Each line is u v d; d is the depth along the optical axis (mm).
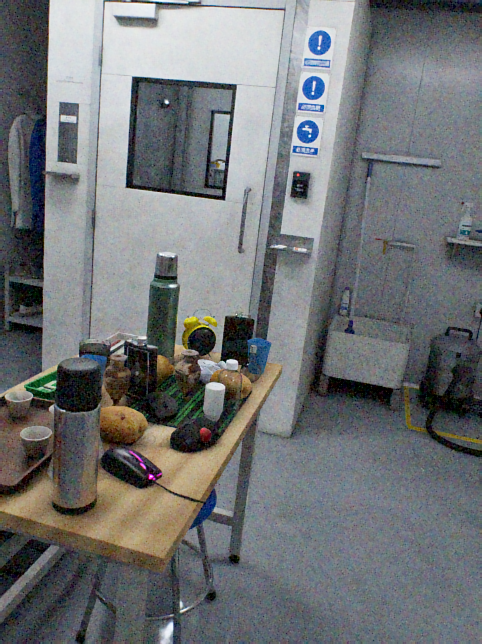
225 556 1976
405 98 3497
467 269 3633
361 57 3096
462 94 3409
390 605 1833
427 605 1852
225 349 1746
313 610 1775
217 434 1247
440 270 3678
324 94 2490
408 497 2491
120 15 2603
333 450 2846
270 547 2052
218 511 1931
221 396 1325
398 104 3515
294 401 2867
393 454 2877
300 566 1970
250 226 2718
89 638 1575
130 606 944
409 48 3427
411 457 2867
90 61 2737
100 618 1648
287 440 2895
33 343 3873
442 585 1955
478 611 1850
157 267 1612
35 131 3597
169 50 2626
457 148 3485
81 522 926
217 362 1759
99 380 911
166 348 1661
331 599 1830
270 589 1844
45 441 1089
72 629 1598
